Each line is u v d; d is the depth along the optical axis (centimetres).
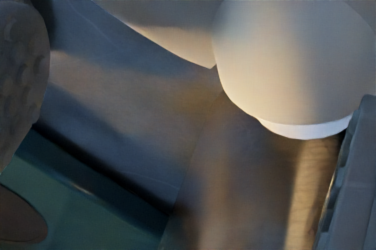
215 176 21.3
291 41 12.5
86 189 32.1
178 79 26.5
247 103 14.4
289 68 13.0
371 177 6.3
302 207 18.0
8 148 8.8
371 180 6.3
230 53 13.6
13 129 8.8
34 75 9.1
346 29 12.4
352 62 13.0
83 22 25.1
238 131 22.0
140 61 26.2
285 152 19.7
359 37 12.7
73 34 25.8
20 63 8.6
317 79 13.1
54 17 25.2
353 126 7.0
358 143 6.6
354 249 5.8
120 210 33.0
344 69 13.0
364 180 6.3
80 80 28.3
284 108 13.8
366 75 13.5
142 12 14.1
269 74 13.2
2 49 8.0
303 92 13.3
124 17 14.6
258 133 21.1
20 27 8.3
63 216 34.8
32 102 9.3
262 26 12.5
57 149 31.7
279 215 18.1
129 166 33.3
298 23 12.2
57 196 32.9
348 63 12.9
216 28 13.7
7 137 8.8
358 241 5.8
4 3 8.1
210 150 22.9
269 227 18.0
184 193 23.0
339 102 13.6
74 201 32.8
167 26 14.4
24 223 37.1
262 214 18.5
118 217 33.1
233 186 20.1
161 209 36.4
